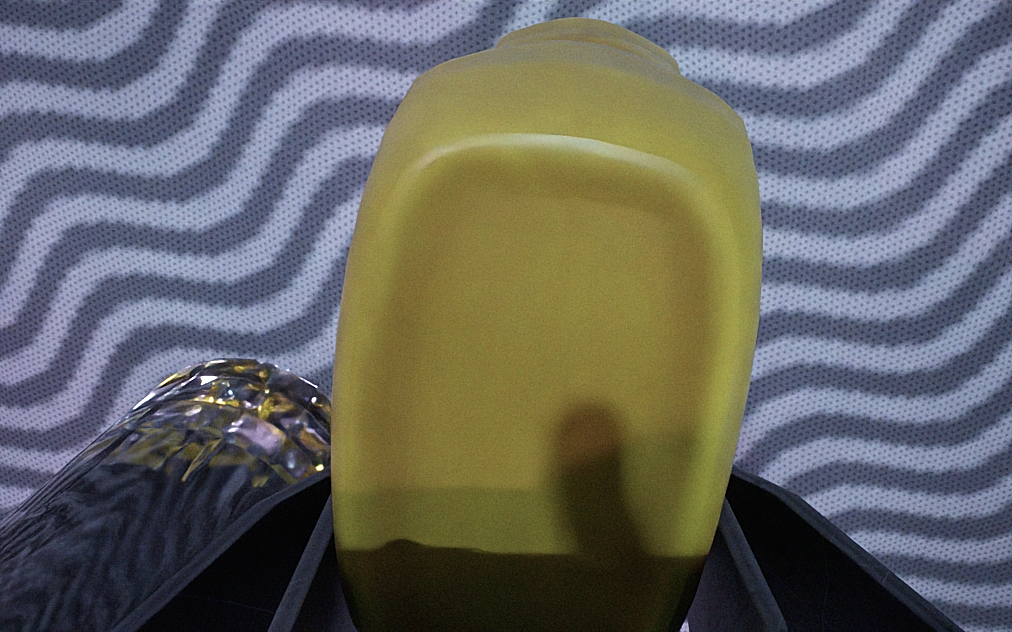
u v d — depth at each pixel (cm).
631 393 8.6
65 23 22.2
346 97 22.2
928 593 25.8
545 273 8.2
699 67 21.2
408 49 21.7
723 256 7.9
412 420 8.9
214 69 22.3
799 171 21.9
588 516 9.1
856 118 21.3
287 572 11.5
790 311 23.2
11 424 26.6
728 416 8.6
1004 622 25.9
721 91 21.4
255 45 22.0
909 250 22.3
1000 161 21.4
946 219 22.0
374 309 8.4
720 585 10.0
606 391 8.6
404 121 8.2
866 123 21.3
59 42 22.4
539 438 8.8
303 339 24.7
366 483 9.1
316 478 11.5
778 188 22.1
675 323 8.3
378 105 22.2
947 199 21.8
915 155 21.5
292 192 23.2
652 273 8.1
